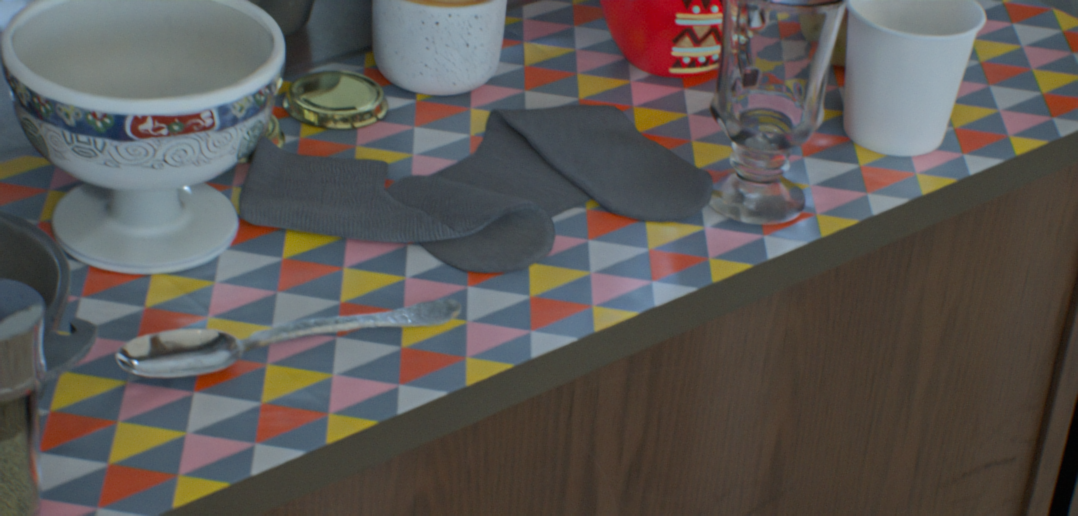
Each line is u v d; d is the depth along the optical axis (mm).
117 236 1314
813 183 1451
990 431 2029
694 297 1345
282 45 1285
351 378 1232
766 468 1811
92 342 1142
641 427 1674
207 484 1145
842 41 1556
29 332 1044
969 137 1520
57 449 1159
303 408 1205
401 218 1348
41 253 1214
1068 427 2105
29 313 1053
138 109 1217
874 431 1896
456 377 1240
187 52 1354
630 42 1536
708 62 1540
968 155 1499
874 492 1941
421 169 1426
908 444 1943
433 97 1506
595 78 1547
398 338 1267
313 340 1259
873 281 1793
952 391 1953
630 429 1666
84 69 1341
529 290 1319
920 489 1992
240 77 1339
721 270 1354
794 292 1727
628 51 1547
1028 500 2125
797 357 1770
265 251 1331
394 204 1364
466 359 1255
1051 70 1614
